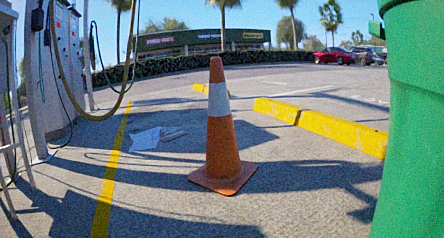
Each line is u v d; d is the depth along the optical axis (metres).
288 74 5.896
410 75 0.206
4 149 0.543
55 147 1.354
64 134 1.716
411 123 0.218
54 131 1.603
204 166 0.973
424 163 0.180
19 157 1.128
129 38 1.475
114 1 11.683
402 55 0.222
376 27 0.328
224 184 0.813
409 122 0.224
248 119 1.717
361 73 6.312
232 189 0.774
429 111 0.167
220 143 0.816
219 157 0.822
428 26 0.136
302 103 2.119
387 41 0.288
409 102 0.222
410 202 0.209
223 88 0.802
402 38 0.212
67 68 1.861
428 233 0.151
